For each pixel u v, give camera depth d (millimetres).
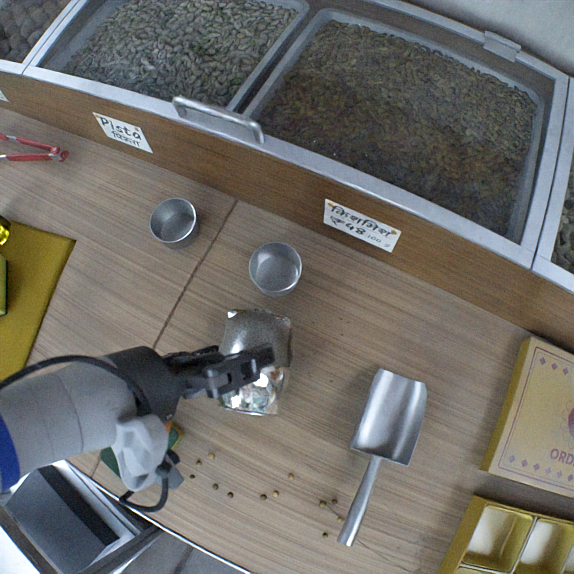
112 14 573
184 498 474
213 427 502
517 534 414
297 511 465
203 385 351
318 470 480
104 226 594
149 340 539
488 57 479
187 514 467
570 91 419
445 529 445
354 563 439
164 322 546
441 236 425
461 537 421
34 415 259
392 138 460
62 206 610
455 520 447
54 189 621
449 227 401
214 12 549
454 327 526
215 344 534
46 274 571
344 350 525
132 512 1177
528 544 421
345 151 463
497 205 439
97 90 481
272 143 437
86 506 1034
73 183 622
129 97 472
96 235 590
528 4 413
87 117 563
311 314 541
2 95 624
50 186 624
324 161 427
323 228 550
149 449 281
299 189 484
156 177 615
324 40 519
